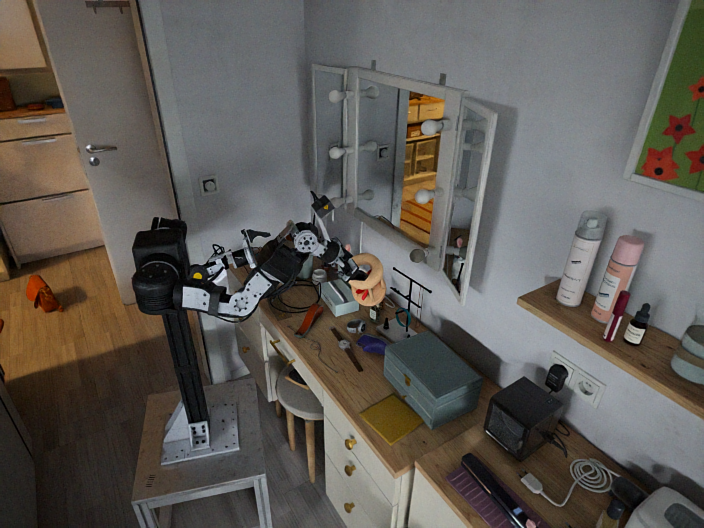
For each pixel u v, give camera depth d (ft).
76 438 7.075
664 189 2.874
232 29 5.672
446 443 3.922
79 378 8.168
